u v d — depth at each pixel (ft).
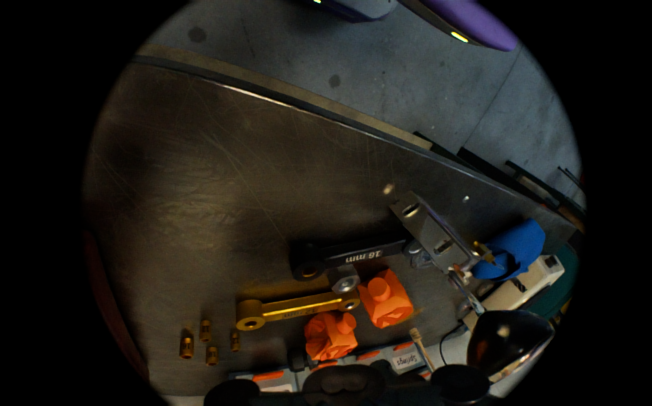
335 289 0.747
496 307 1.581
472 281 1.367
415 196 0.610
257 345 0.968
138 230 0.443
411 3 0.809
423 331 1.778
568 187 7.664
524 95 3.952
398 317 0.833
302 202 0.540
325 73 2.749
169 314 0.649
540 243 0.939
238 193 0.470
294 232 0.594
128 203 0.400
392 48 2.777
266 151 0.433
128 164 0.357
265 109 0.384
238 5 2.008
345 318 0.870
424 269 0.995
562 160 6.124
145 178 0.384
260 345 0.977
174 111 0.336
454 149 4.286
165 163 0.382
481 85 3.532
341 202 0.580
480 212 0.845
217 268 0.588
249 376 1.158
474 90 3.558
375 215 0.655
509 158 5.057
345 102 3.069
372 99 3.158
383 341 1.559
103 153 0.327
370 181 0.566
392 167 0.560
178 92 0.322
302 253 0.607
